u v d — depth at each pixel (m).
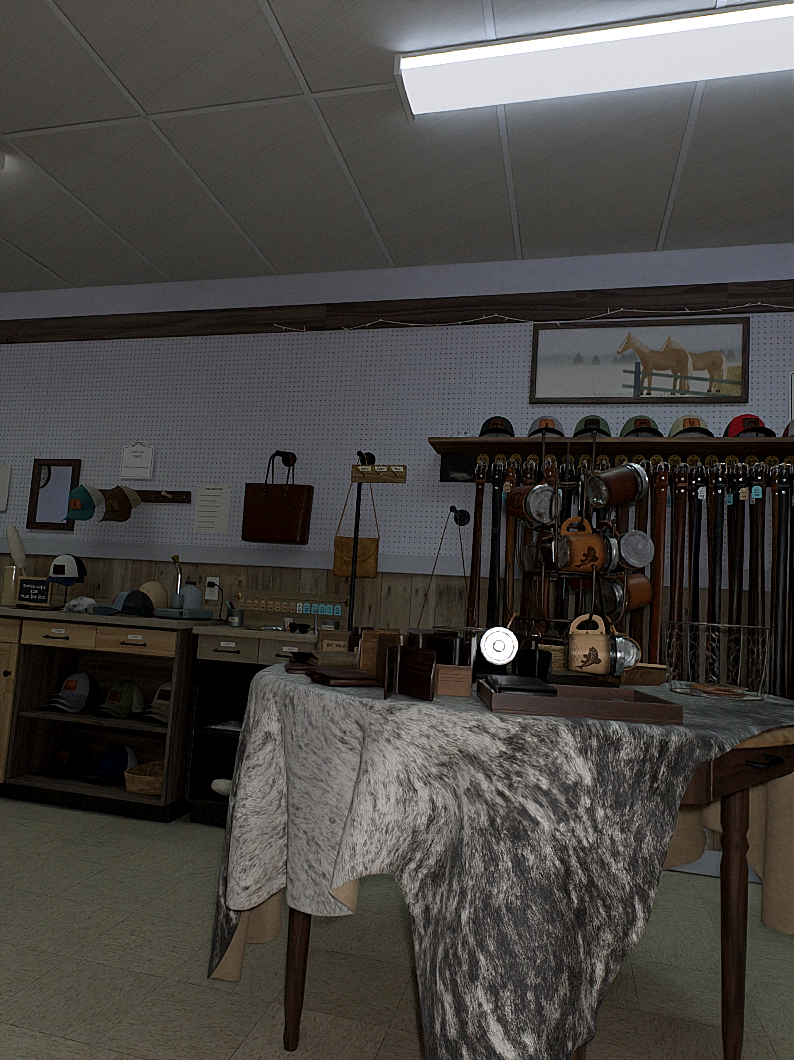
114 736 3.624
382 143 2.620
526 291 3.385
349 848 1.112
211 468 3.697
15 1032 1.603
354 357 3.568
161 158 2.796
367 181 2.860
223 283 3.811
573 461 3.215
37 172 2.943
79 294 4.041
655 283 3.237
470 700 1.286
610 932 1.068
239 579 3.583
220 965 1.576
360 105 2.428
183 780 3.232
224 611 3.559
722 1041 1.742
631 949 1.068
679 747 1.074
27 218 3.317
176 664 3.142
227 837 1.535
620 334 3.241
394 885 2.590
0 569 3.957
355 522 3.253
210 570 3.632
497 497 3.130
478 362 3.403
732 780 1.226
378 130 2.550
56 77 2.387
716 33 1.971
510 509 1.692
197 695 3.169
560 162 2.665
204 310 3.795
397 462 3.446
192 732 3.148
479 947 1.025
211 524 3.656
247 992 1.825
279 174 2.851
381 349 3.537
